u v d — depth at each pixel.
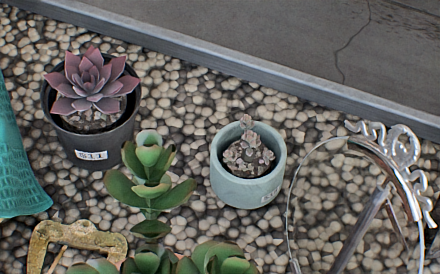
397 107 0.809
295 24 1.945
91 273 0.515
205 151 0.805
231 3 1.970
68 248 0.750
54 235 0.751
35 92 0.832
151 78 0.845
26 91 0.832
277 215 0.773
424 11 1.979
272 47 1.909
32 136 0.807
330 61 1.895
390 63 1.899
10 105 0.781
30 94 0.831
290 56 1.898
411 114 0.805
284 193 0.785
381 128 0.581
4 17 0.878
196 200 0.778
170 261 0.538
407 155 0.565
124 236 0.752
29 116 0.818
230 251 0.515
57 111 0.721
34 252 0.741
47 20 0.878
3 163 0.685
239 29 1.932
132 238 0.757
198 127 0.818
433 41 1.935
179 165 0.796
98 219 0.765
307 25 1.944
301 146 0.811
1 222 0.760
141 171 0.529
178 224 0.766
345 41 1.925
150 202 0.543
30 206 0.745
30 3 0.872
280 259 0.752
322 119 0.827
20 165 0.757
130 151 0.527
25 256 0.744
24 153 0.777
